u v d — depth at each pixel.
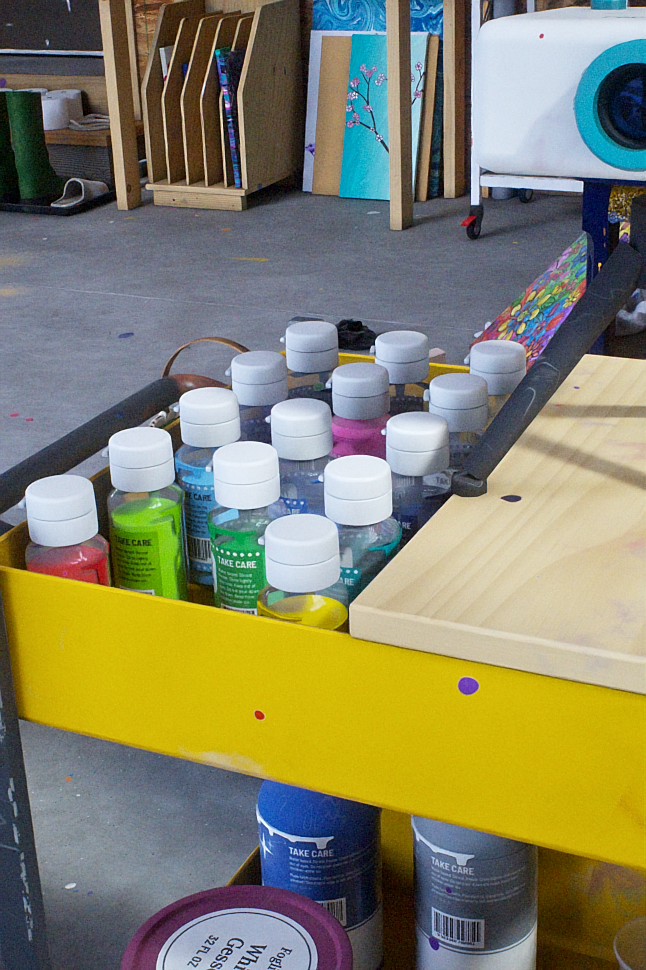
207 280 3.929
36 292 3.881
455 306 3.625
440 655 0.528
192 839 1.705
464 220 4.190
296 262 4.066
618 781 0.515
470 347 3.248
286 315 3.607
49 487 0.615
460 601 0.533
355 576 0.625
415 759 0.550
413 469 0.665
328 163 4.821
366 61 4.698
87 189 4.817
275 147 4.769
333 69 4.770
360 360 0.839
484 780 0.540
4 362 3.350
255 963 0.735
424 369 0.783
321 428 0.686
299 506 0.693
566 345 0.596
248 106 4.570
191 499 0.717
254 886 0.787
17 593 0.605
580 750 0.517
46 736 1.917
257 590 0.651
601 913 0.911
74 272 4.054
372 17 4.715
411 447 0.661
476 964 0.849
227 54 4.520
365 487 0.613
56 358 3.363
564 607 0.526
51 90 5.340
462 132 4.699
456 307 3.617
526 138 0.544
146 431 0.671
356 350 3.337
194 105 4.685
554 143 0.540
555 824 0.533
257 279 3.920
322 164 4.830
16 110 4.651
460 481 0.617
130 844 1.701
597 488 0.621
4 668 0.615
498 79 0.541
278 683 0.564
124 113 4.643
